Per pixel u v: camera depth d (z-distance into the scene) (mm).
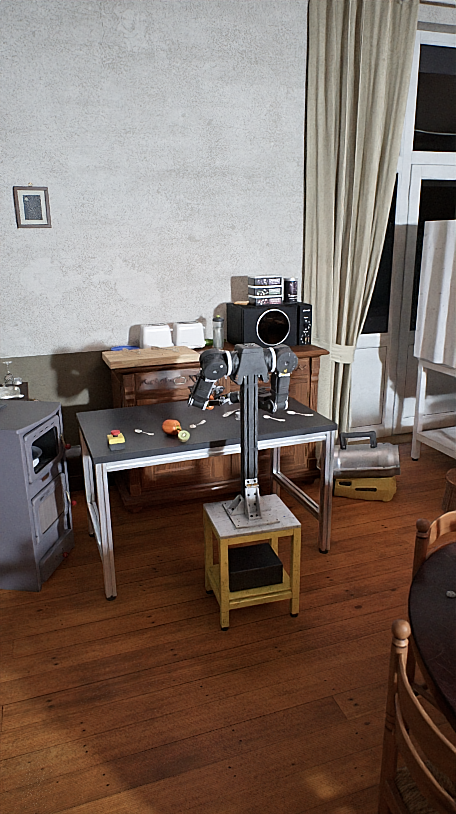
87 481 3243
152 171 3576
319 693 2190
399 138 3828
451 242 3709
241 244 3886
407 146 4253
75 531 3414
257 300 3679
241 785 1830
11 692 2216
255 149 3747
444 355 3904
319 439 2926
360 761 1906
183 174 3641
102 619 2629
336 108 3718
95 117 3392
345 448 3735
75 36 3249
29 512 2713
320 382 4177
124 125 3454
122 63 3362
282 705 2137
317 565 3030
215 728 2042
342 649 2418
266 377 2387
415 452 4356
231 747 1965
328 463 2999
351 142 3774
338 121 3721
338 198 3811
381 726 2040
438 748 1040
